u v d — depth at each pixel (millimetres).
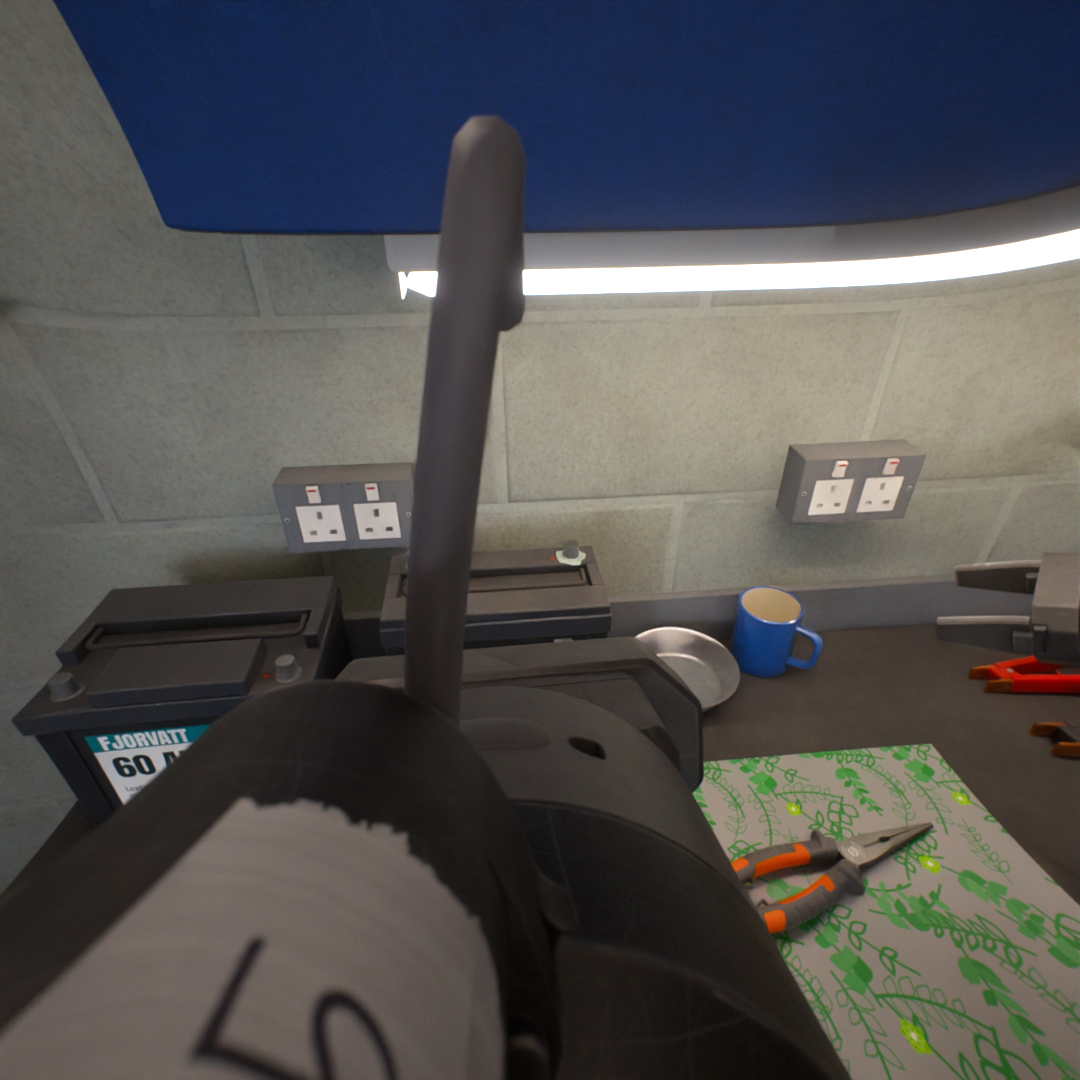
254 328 647
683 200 351
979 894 622
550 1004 53
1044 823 688
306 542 731
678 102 328
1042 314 724
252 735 50
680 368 712
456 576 66
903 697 825
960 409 775
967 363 744
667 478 786
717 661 849
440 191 337
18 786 956
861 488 767
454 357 58
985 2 332
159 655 617
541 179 339
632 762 106
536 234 425
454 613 68
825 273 464
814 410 757
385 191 335
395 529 733
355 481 698
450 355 58
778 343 708
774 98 332
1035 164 367
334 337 658
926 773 726
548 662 185
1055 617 504
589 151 334
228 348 654
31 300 622
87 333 637
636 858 77
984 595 925
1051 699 828
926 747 757
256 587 709
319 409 697
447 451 61
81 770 631
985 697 827
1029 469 833
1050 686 824
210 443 706
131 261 607
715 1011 60
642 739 123
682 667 859
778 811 684
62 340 640
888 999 550
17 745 915
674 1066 57
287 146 322
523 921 51
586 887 68
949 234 454
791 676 857
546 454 752
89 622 660
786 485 791
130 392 669
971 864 643
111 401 672
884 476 761
